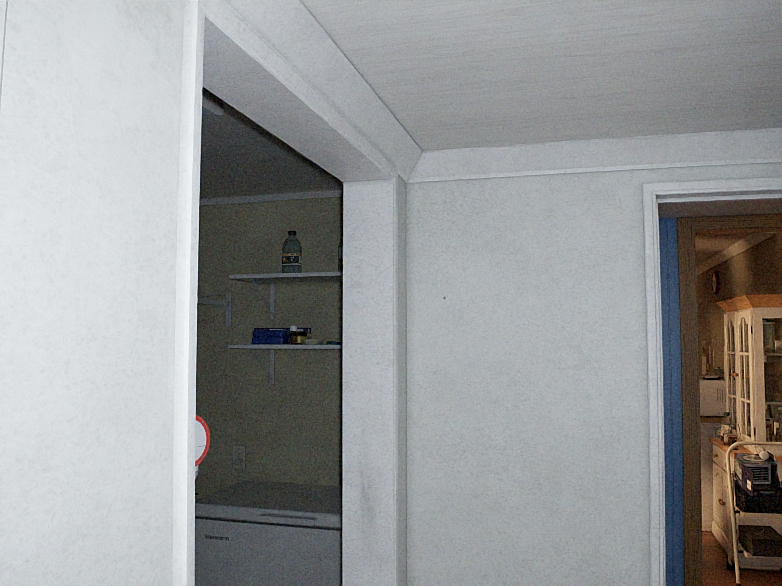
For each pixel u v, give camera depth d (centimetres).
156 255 80.4
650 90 147.2
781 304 455.3
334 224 344.8
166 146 82.7
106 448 70.8
